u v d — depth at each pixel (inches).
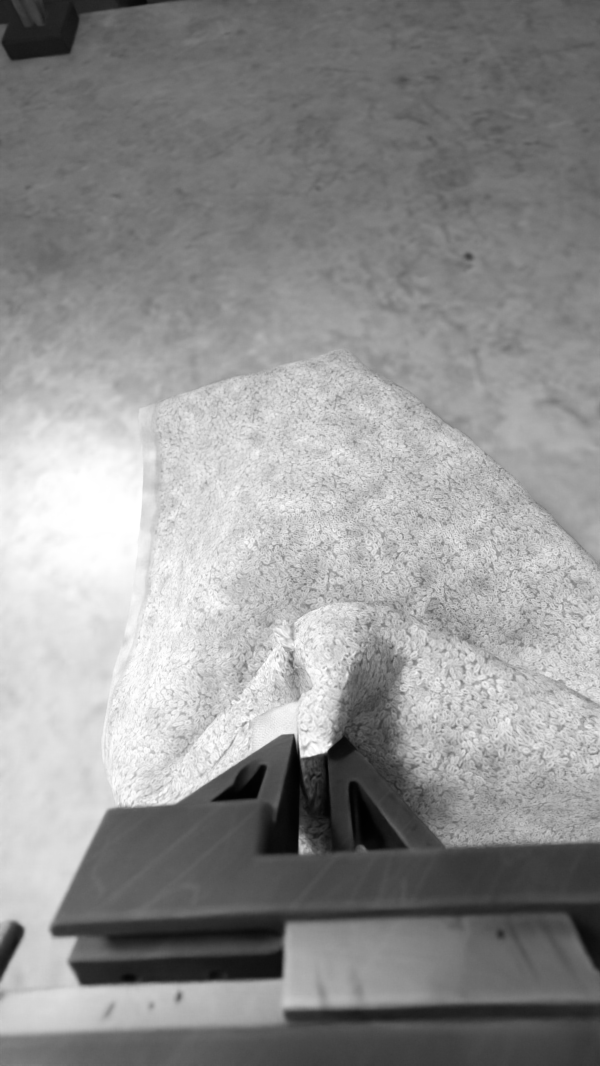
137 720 5.62
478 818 4.82
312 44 13.23
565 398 8.28
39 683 7.30
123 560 7.94
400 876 2.24
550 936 2.02
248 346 9.42
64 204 11.65
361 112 11.88
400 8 13.46
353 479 6.35
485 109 11.45
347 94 12.22
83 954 2.37
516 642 5.83
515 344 8.81
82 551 8.07
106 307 10.20
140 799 4.96
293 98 12.38
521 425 8.17
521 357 8.69
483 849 2.32
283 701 5.11
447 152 11.01
